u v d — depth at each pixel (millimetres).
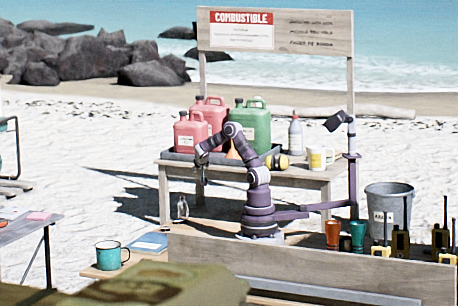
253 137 6777
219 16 7050
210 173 6646
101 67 14228
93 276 3833
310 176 6333
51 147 8934
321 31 6761
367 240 4101
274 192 7491
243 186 7660
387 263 3382
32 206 7313
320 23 6759
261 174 4014
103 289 1461
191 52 16155
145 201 7367
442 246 3793
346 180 7729
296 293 3508
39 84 13074
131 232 6722
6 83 13319
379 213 6385
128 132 9397
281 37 6881
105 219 6994
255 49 6966
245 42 6990
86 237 6647
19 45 16235
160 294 1438
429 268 3325
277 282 3534
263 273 3570
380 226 6398
